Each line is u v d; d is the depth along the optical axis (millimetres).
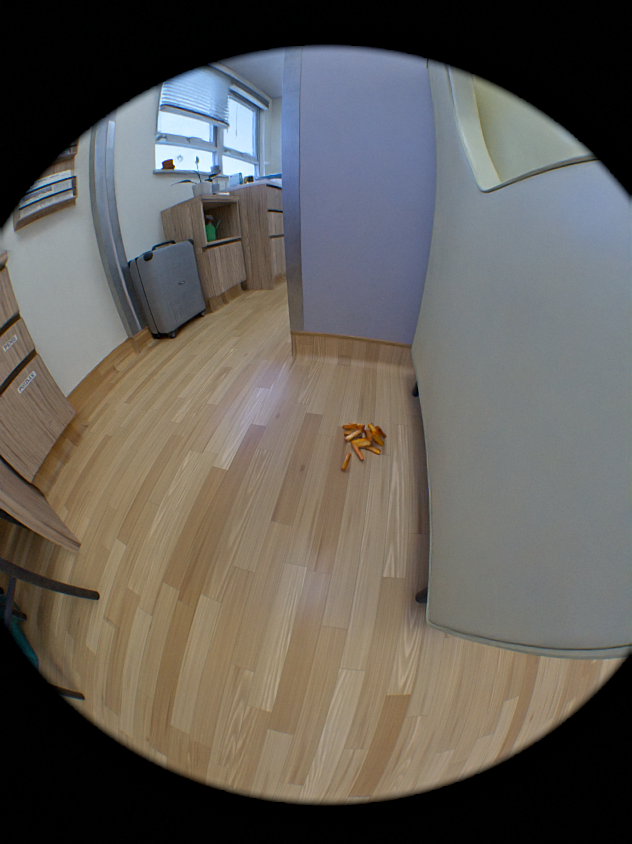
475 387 238
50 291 348
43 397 365
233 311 1282
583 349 74
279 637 300
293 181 400
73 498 420
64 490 428
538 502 109
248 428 638
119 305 760
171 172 589
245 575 380
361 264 583
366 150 301
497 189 121
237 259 1298
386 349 788
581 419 79
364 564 404
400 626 312
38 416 350
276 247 1425
